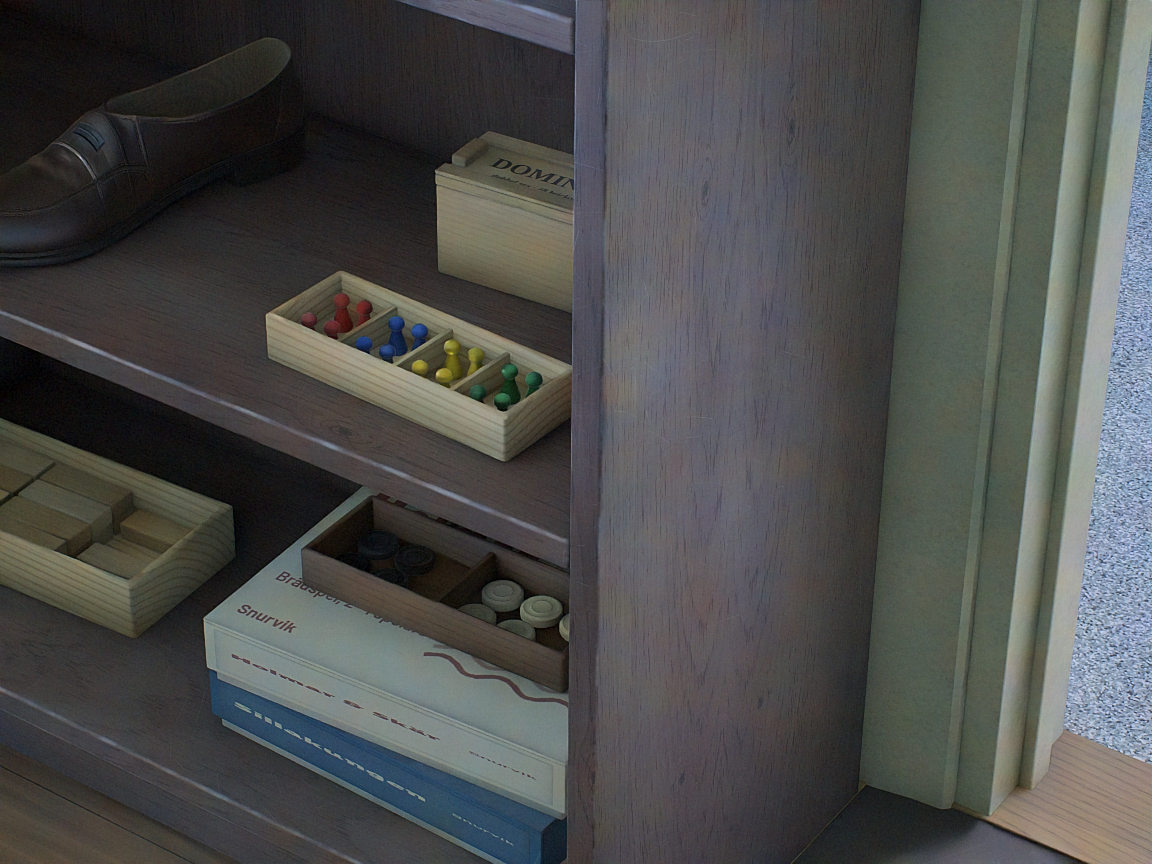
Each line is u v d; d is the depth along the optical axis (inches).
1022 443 79.87
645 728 73.99
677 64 64.42
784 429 75.19
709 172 67.28
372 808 81.69
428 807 80.13
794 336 73.90
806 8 68.69
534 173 78.31
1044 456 80.89
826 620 81.55
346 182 83.94
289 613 81.95
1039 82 74.34
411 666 80.01
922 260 78.19
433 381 74.69
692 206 67.12
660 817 76.49
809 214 72.37
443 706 78.57
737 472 73.67
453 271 79.43
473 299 78.57
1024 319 77.95
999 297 77.77
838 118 71.99
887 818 86.95
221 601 89.64
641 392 67.96
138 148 80.94
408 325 76.19
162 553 91.20
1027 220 76.46
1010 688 84.76
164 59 90.38
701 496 72.39
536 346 76.60
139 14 90.11
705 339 69.82
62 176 80.27
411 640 80.98
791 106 69.67
